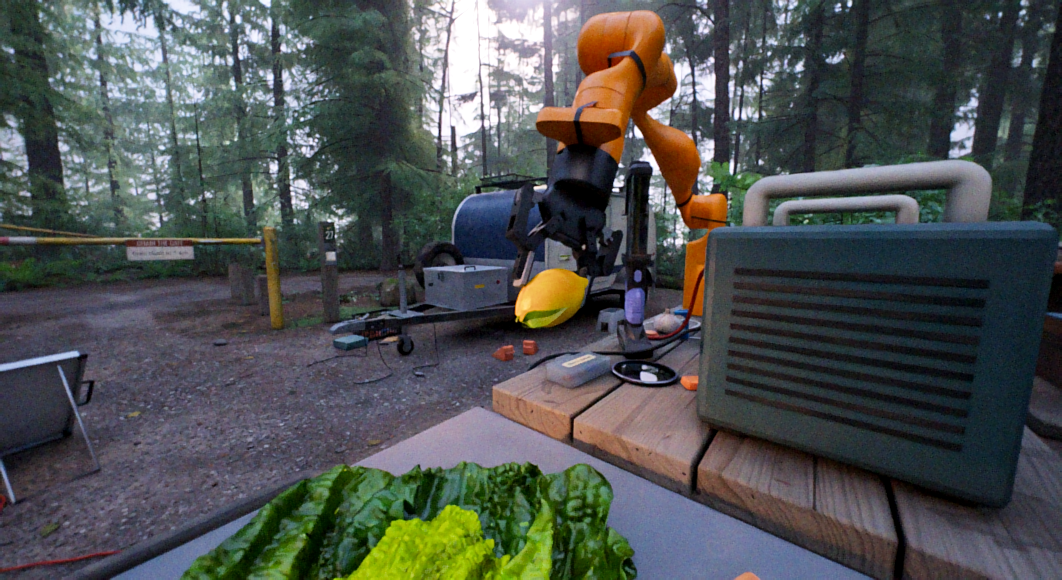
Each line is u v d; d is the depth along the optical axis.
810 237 0.315
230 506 0.264
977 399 0.262
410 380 2.573
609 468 0.288
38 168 11.657
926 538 0.252
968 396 0.264
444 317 3.112
